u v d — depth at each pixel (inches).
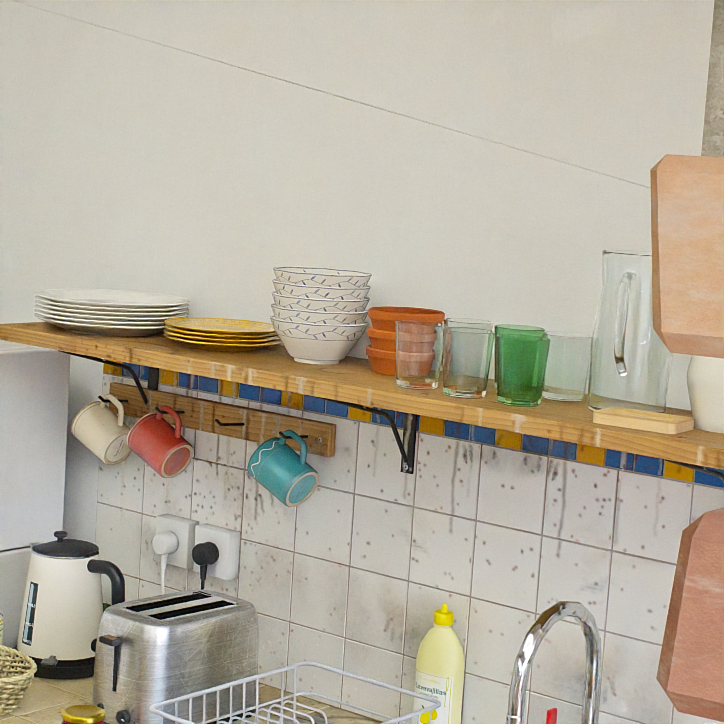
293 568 119.57
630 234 102.12
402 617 113.77
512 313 107.58
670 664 12.59
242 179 120.99
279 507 119.99
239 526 122.42
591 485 104.27
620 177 102.33
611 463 103.32
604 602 104.14
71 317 116.97
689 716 100.97
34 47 133.68
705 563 12.46
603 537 103.94
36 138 134.09
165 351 111.35
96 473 131.88
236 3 120.46
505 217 107.52
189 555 124.52
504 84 107.04
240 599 115.31
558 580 106.09
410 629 113.42
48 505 128.60
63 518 134.49
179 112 124.43
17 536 126.63
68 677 119.95
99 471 131.11
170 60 124.71
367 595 115.51
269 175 119.41
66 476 134.01
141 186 127.22
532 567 107.23
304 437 116.73
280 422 118.50
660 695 102.09
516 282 107.28
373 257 114.15
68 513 134.10
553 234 105.42
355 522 115.83
